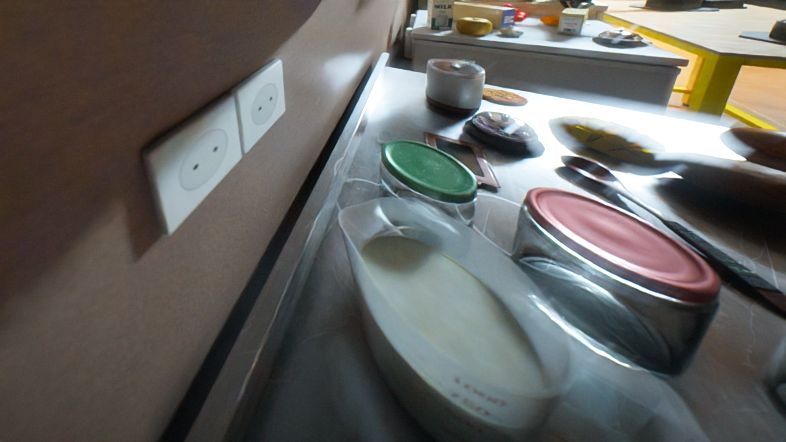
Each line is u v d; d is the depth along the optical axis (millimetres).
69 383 118
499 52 879
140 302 147
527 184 341
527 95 539
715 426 166
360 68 601
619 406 175
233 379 174
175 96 158
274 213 280
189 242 176
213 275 200
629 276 176
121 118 131
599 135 392
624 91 726
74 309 118
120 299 137
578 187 331
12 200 97
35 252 104
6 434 100
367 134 462
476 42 914
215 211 197
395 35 1195
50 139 106
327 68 400
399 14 1290
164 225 147
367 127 481
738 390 178
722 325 207
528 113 482
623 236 198
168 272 163
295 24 294
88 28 115
